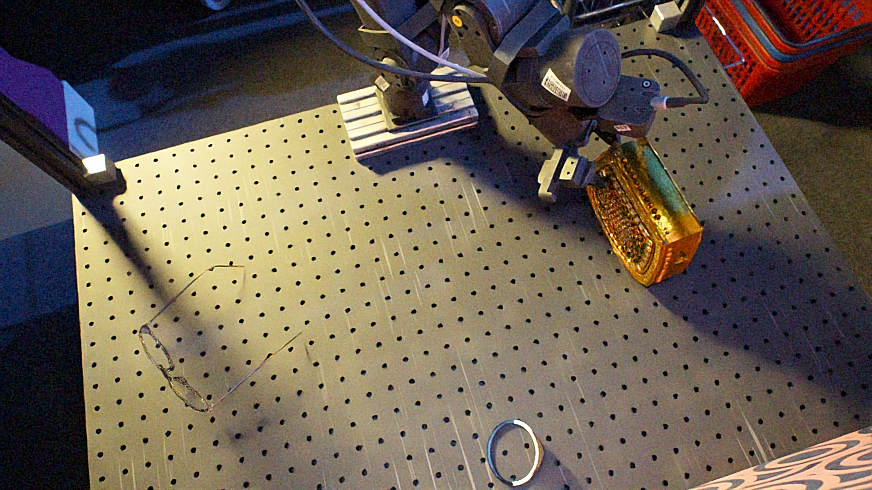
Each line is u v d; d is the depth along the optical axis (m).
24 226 1.560
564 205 0.715
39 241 1.573
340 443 0.614
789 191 0.712
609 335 0.649
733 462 0.594
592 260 0.685
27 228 1.572
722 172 0.725
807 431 0.603
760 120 1.645
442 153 0.750
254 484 0.601
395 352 0.650
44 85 1.501
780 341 0.640
